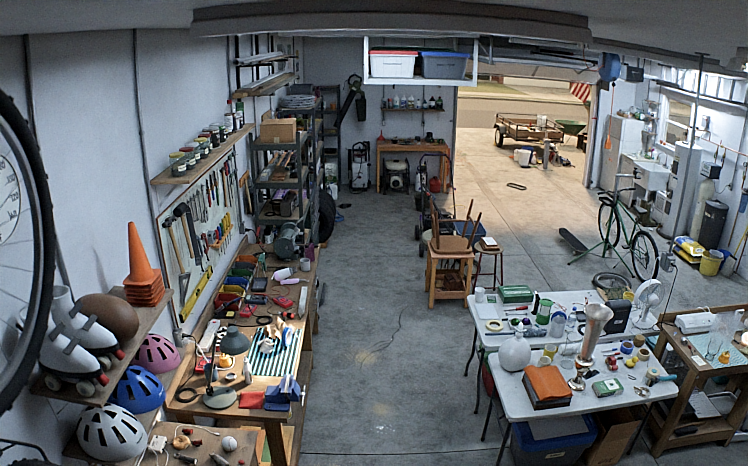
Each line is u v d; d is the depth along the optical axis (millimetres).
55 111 1350
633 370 2604
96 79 1607
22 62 1133
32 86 1173
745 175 4910
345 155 8513
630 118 7703
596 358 2768
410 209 7473
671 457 2642
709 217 5369
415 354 4080
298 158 4166
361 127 8318
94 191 1655
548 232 6585
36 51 1195
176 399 2262
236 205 3678
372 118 8255
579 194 8228
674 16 843
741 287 4776
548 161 10454
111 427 1296
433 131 8327
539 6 1177
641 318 3076
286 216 4426
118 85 1797
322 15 1275
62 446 1286
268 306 3172
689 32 1137
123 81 1839
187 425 2096
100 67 1627
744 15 677
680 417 2735
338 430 3230
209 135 2615
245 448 1989
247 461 1914
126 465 1276
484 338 3066
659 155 7247
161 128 2299
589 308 2423
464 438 3117
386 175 8646
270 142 4171
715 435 2595
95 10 907
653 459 2657
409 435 3174
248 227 4268
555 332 3004
